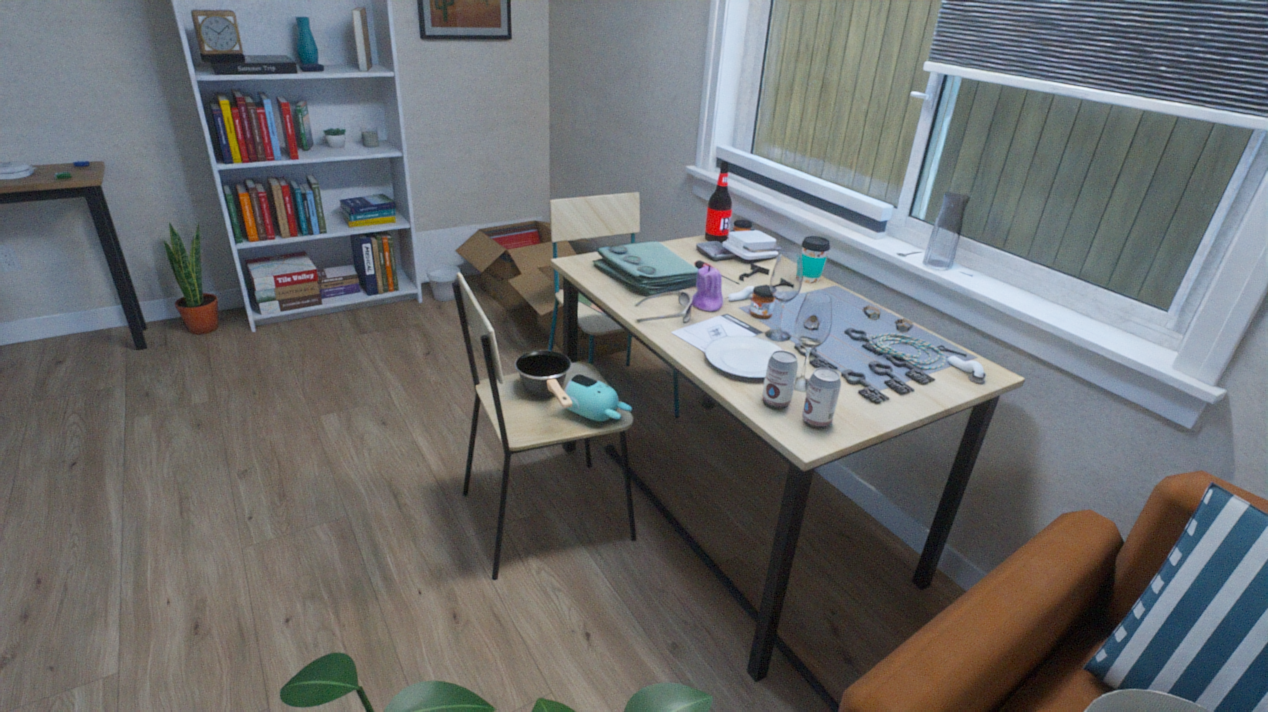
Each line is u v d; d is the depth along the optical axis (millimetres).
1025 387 1846
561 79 3692
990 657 1223
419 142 3612
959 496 1959
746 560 2200
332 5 3126
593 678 1809
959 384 1726
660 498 2432
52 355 3020
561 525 2290
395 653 1841
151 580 2003
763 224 2561
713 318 1968
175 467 2432
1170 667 1228
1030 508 1909
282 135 3254
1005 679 1265
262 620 1907
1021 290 1882
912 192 2121
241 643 1841
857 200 2198
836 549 2264
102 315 3215
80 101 2849
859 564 2212
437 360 3164
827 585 2129
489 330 1703
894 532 2337
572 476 2509
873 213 2156
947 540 2173
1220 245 1498
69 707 1664
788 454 1457
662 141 3024
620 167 3370
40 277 3043
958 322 1975
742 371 1694
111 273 2911
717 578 2112
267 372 2997
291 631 1881
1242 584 1164
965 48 1825
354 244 3545
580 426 2001
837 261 2292
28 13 2657
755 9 2521
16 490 2290
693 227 2965
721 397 1622
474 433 2256
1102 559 1461
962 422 2035
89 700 1682
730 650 1906
